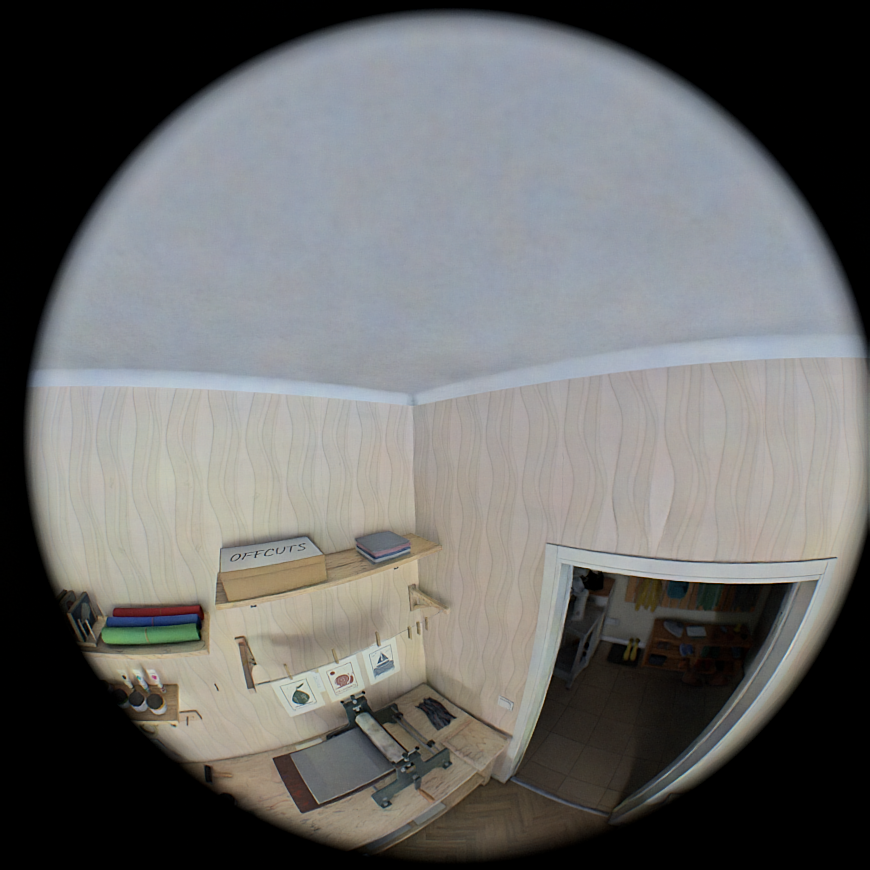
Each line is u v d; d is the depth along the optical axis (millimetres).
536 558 732
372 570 755
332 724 662
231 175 83
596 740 805
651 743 547
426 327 463
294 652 666
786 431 242
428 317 422
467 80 52
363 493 984
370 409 1022
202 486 545
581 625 1604
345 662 607
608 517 585
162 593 364
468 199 170
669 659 1309
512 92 59
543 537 720
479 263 272
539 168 126
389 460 1082
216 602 396
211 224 123
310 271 254
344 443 934
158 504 422
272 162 91
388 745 492
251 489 669
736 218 83
